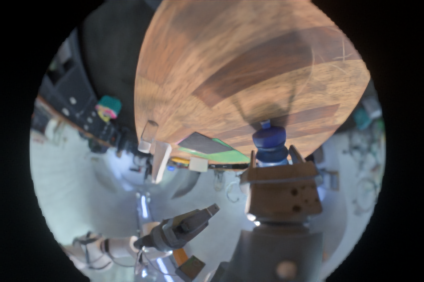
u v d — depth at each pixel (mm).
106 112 781
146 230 134
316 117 72
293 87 56
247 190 102
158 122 193
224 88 91
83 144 763
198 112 147
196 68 68
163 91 100
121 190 2347
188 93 105
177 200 3179
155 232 112
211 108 133
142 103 122
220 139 256
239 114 136
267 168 87
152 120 184
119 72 452
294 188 50
